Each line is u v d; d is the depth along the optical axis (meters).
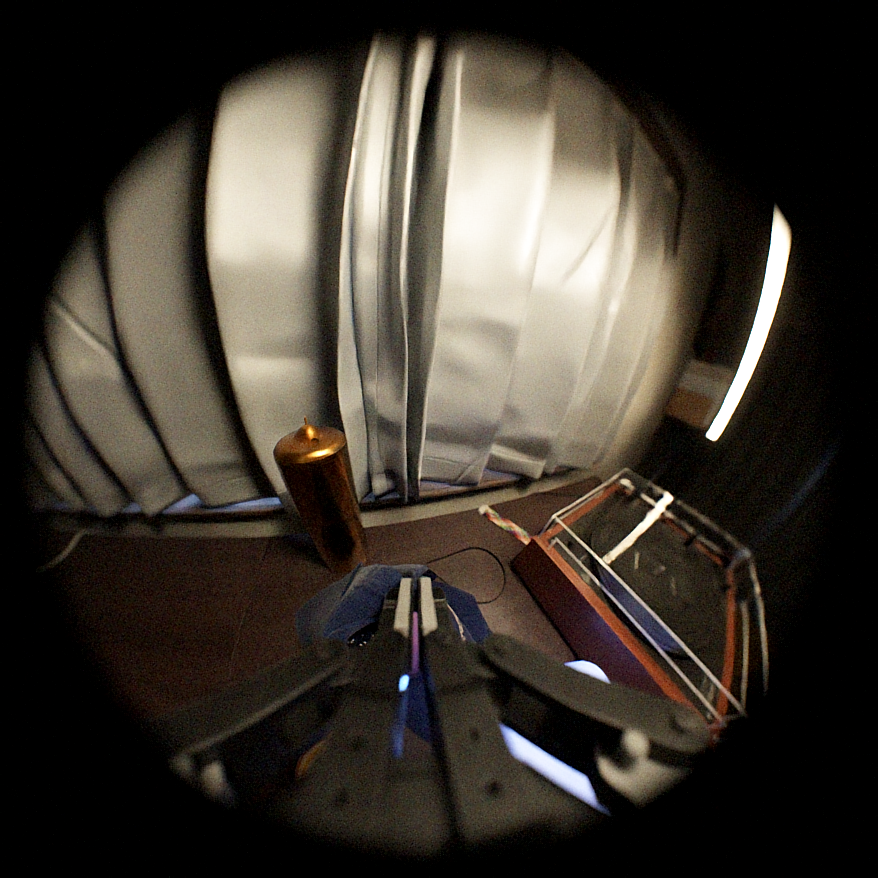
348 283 0.163
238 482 0.245
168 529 0.223
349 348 0.200
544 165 0.125
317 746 0.050
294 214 0.128
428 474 0.387
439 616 0.062
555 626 0.181
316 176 0.115
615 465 0.727
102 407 0.095
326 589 0.166
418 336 0.230
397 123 0.084
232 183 0.068
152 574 0.126
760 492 0.535
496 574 0.249
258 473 0.260
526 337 0.308
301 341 0.204
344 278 0.149
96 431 0.092
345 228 0.122
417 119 0.080
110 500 0.132
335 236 0.159
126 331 0.083
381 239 0.153
